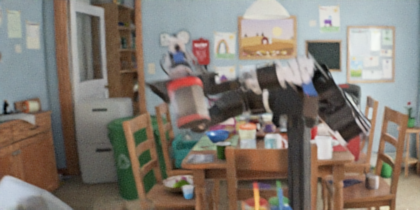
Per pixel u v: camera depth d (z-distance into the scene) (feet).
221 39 12.150
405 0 12.436
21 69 10.405
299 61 2.344
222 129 8.312
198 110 2.409
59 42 11.677
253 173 6.342
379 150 8.031
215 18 12.045
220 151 6.236
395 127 13.013
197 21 12.012
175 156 8.777
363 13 12.390
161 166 10.540
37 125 9.343
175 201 6.787
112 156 11.673
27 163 8.836
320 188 11.352
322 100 2.529
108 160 11.654
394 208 7.069
